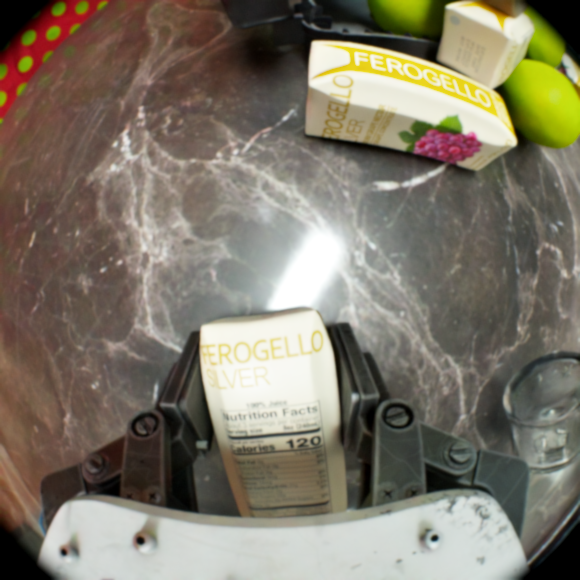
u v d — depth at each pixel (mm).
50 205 122
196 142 120
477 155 94
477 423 110
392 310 114
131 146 121
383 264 115
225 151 119
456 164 107
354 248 116
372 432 61
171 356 116
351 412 68
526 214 114
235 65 122
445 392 112
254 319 84
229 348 77
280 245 117
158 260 118
